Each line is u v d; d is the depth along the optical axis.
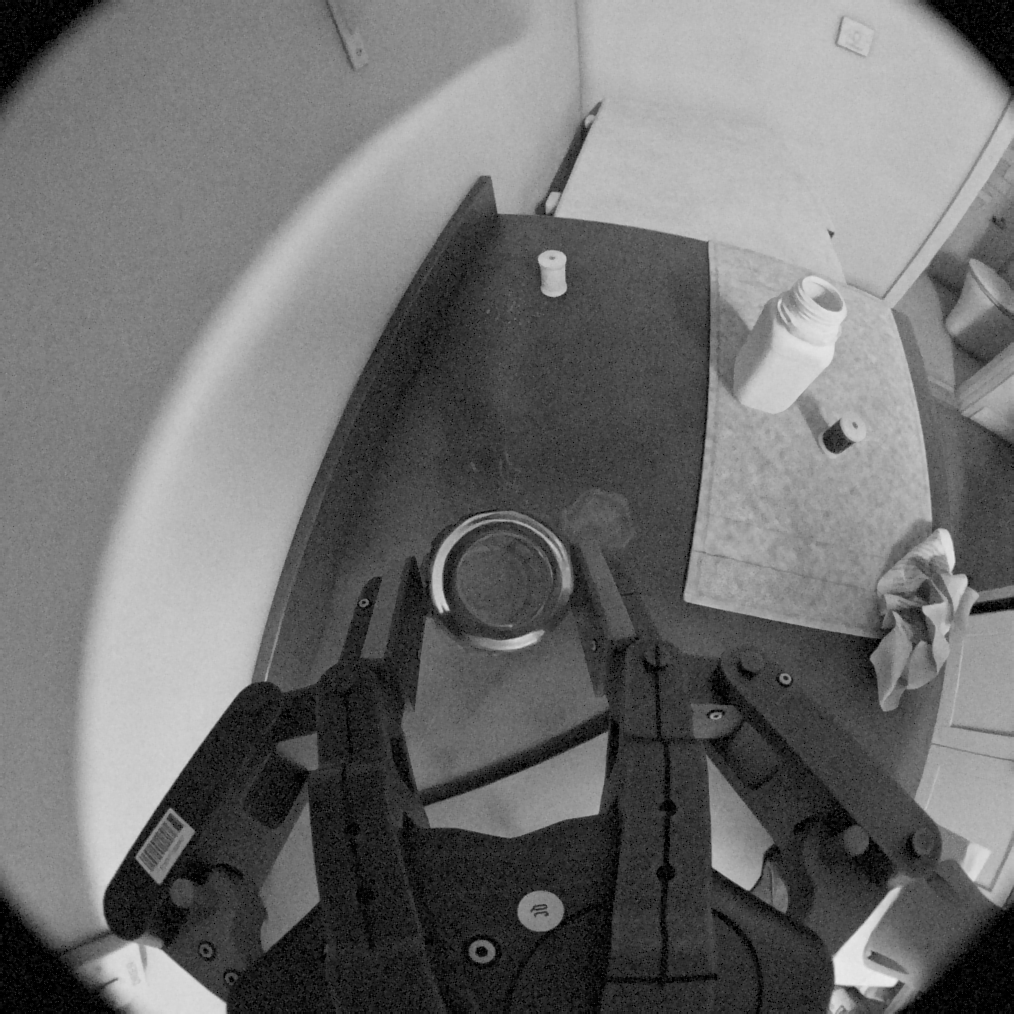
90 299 0.090
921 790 0.620
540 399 0.343
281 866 0.232
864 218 0.705
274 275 0.188
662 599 0.278
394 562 0.099
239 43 0.081
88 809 0.089
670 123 0.599
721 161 0.529
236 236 0.151
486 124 0.356
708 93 0.601
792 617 0.253
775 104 0.544
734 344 0.332
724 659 0.064
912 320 1.282
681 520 0.294
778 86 0.491
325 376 0.265
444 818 0.234
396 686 0.076
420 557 0.312
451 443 0.340
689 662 0.070
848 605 0.246
